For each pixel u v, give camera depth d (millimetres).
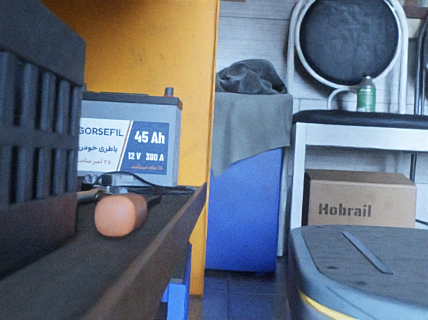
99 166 1243
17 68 419
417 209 2156
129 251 413
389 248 571
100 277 322
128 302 261
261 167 1711
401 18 2032
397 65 2160
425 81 2158
